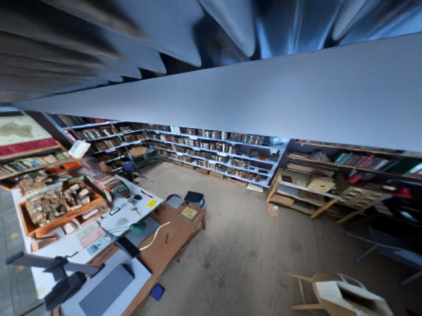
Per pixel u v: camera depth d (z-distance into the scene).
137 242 1.164
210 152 2.840
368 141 0.132
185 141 2.921
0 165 1.814
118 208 1.515
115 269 0.944
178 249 1.120
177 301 1.203
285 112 0.154
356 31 0.098
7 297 1.251
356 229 1.831
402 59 0.094
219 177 3.046
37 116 2.003
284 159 2.136
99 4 0.070
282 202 2.139
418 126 0.110
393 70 0.099
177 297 1.228
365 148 1.368
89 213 1.429
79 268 0.829
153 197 1.684
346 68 0.110
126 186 1.770
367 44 0.098
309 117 0.145
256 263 1.472
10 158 1.916
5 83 0.294
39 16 0.088
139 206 1.555
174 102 0.234
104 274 0.953
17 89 0.384
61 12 0.092
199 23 0.114
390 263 1.447
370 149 1.349
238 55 0.195
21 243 1.740
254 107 0.168
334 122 0.137
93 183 1.914
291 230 1.836
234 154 2.378
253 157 2.263
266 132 0.181
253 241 1.703
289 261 1.484
